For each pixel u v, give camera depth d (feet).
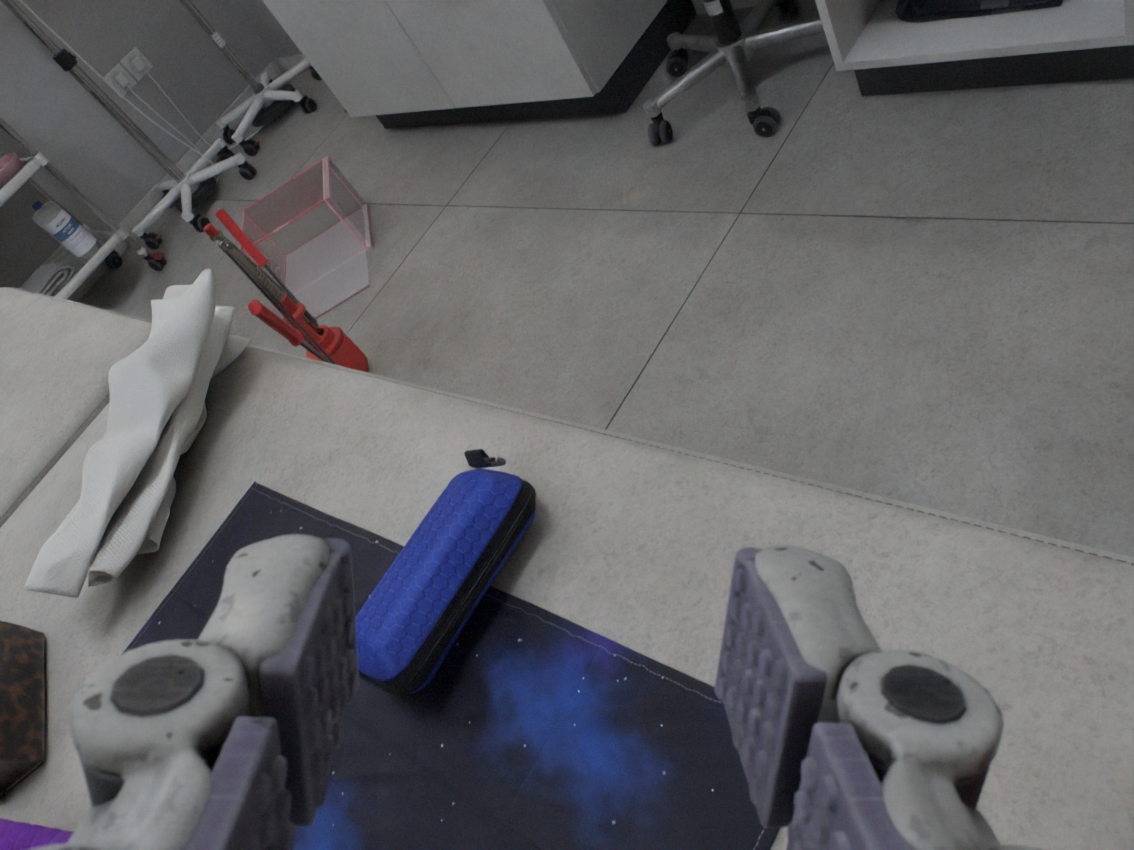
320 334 6.473
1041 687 1.369
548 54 6.699
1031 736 1.337
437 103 7.986
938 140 5.240
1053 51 4.732
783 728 0.302
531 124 7.798
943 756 0.261
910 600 1.546
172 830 0.224
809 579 0.333
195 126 11.229
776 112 5.964
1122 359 3.878
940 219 4.864
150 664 0.273
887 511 1.700
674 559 1.826
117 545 2.573
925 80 5.471
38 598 2.914
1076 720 1.326
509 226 6.961
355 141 9.475
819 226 5.288
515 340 6.047
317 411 2.805
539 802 1.637
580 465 2.130
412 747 1.846
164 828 0.224
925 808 0.242
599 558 1.916
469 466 2.303
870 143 5.512
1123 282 4.100
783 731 0.302
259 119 10.796
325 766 0.330
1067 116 4.869
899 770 0.255
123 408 2.849
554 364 5.699
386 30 7.497
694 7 7.479
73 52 10.098
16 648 2.629
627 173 6.611
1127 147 4.549
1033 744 1.330
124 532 2.605
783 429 4.527
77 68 9.254
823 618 0.315
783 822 0.321
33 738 2.413
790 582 0.332
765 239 5.448
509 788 1.682
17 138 8.743
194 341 2.894
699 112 6.636
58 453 3.657
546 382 5.631
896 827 0.237
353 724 1.958
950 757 0.260
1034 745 1.329
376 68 8.034
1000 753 1.341
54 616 2.804
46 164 8.966
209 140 11.356
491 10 6.630
